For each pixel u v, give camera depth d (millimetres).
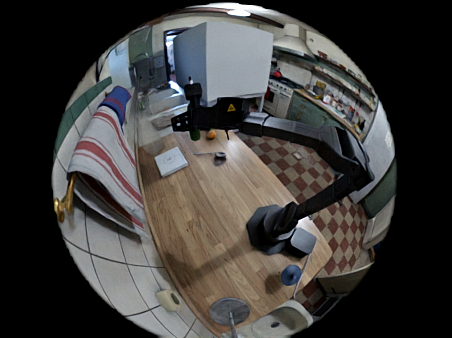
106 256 130
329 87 1523
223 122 243
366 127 1165
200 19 1164
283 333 214
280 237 405
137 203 225
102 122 160
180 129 372
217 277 391
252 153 747
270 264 417
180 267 405
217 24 636
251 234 484
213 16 1157
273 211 463
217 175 654
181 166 671
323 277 821
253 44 987
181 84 1860
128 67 857
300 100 1848
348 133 152
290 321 287
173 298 222
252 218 523
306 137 176
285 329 244
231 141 802
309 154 2082
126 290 116
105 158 140
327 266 1000
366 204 1298
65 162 89
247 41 931
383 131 566
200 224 514
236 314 283
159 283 251
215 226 511
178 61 1519
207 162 701
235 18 1322
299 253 419
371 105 801
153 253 351
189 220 521
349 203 1492
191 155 729
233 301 322
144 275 215
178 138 817
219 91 1362
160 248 419
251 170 676
